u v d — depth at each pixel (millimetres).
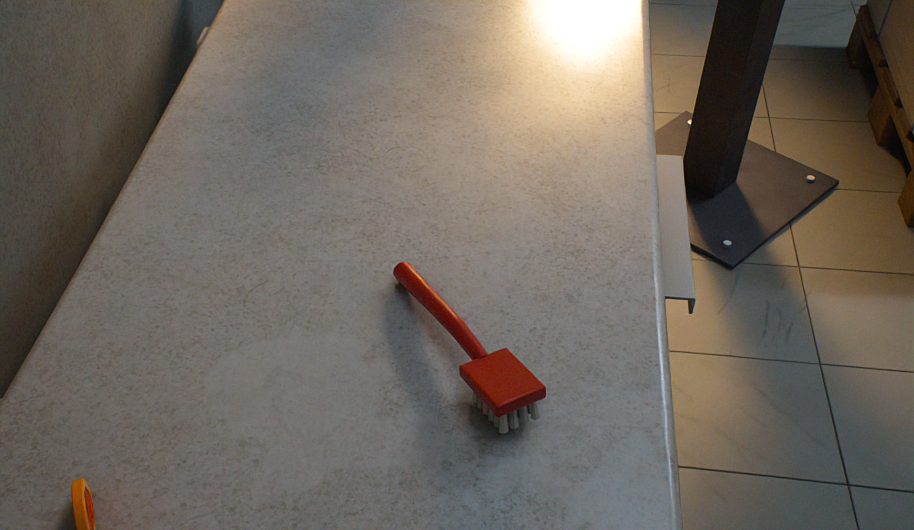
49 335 1038
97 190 1405
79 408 970
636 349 1030
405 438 946
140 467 922
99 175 1408
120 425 956
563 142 1289
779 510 1923
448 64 1420
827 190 2597
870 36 2903
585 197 1209
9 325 1202
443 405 975
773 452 2018
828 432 2057
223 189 1213
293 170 1242
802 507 1929
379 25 1495
